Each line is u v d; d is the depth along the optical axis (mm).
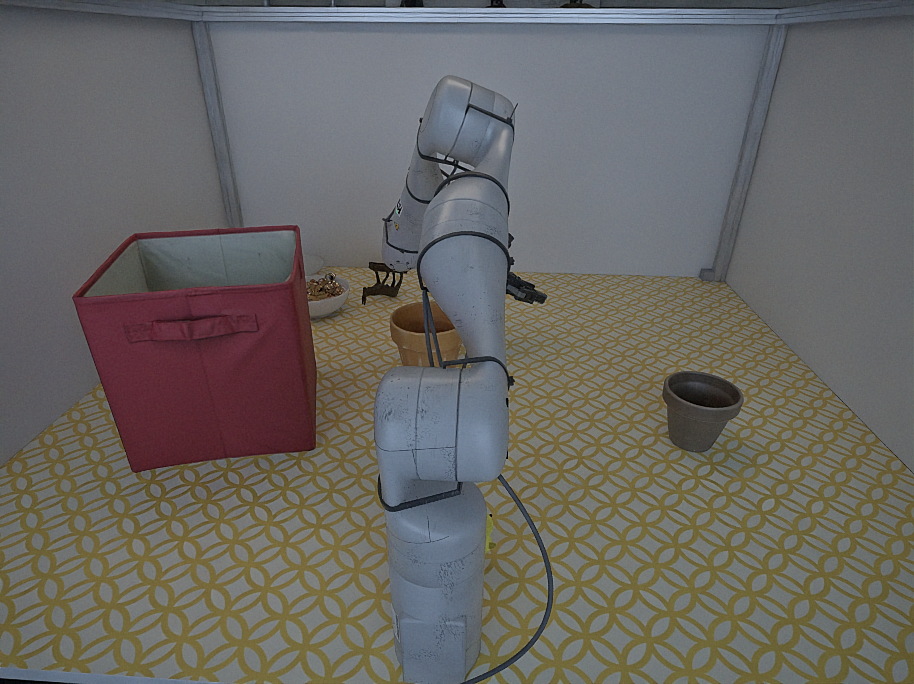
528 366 1105
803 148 1156
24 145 852
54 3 862
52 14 897
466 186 564
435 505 473
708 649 586
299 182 1492
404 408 416
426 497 444
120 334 716
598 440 897
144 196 1153
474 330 476
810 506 771
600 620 615
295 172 1480
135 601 631
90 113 989
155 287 961
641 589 650
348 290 1287
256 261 979
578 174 1437
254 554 691
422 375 436
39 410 899
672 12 1232
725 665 571
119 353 728
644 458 859
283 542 708
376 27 1309
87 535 716
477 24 1293
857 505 773
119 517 744
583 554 695
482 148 675
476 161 694
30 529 724
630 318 1306
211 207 1432
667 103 1346
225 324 736
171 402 778
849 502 778
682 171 1417
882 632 604
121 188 1080
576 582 658
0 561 679
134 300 699
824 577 667
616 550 701
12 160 832
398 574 498
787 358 1141
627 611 625
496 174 594
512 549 701
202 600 633
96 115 1004
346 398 999
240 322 744
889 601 638
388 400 419
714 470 835
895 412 872
